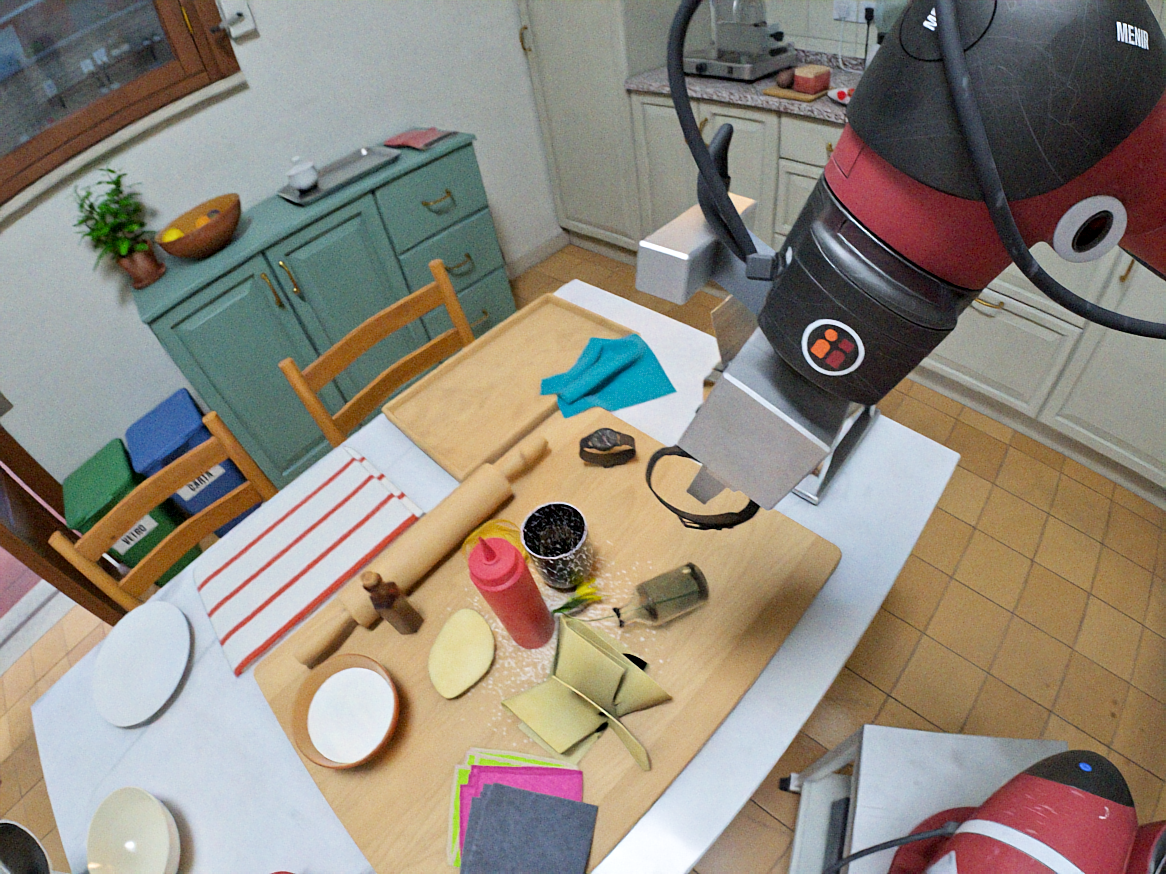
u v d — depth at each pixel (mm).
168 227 1352
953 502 1492
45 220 1118
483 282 2027
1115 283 1086
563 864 426
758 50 1501
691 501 710
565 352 967
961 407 1733
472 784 494
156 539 1528
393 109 1793
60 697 600
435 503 784
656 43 1828
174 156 1333
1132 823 239
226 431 831
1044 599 1235
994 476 1526
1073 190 137
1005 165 134
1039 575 1283
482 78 1982
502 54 1984
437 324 1960
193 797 510
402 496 793
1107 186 140
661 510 707
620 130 2019
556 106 2151
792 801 1047
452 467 793
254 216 1516
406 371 1086
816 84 1429
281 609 680
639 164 2054
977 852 270
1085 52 102
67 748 544
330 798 498
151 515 1483
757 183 1754
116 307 1395
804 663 564
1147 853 205
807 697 538
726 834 1023
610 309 1048
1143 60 98
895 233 172
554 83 2069
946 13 120
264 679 599
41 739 550
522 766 506
